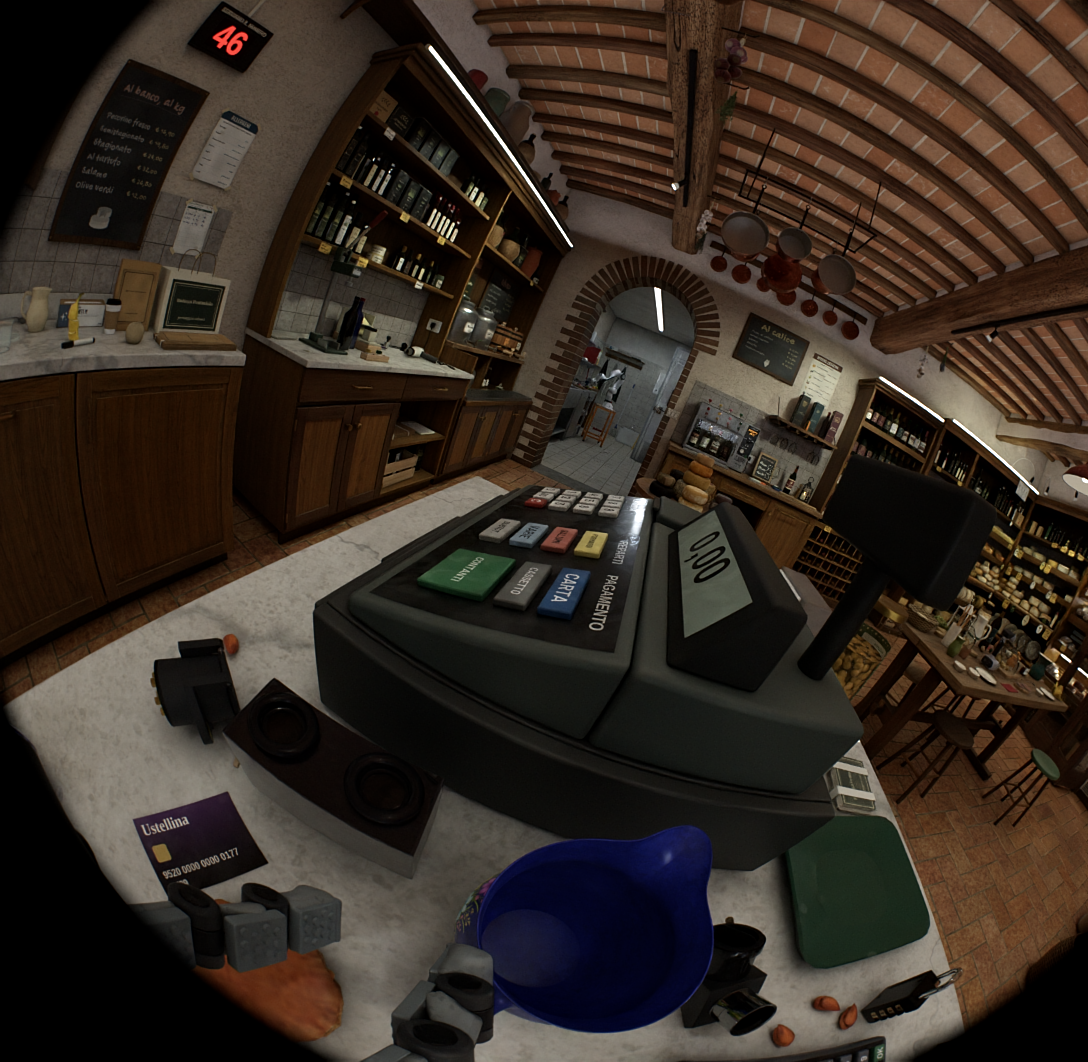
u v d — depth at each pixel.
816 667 0.197
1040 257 1.050
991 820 0.771
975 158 0.853
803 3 0.601
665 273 3.550
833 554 3.525
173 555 0.658
